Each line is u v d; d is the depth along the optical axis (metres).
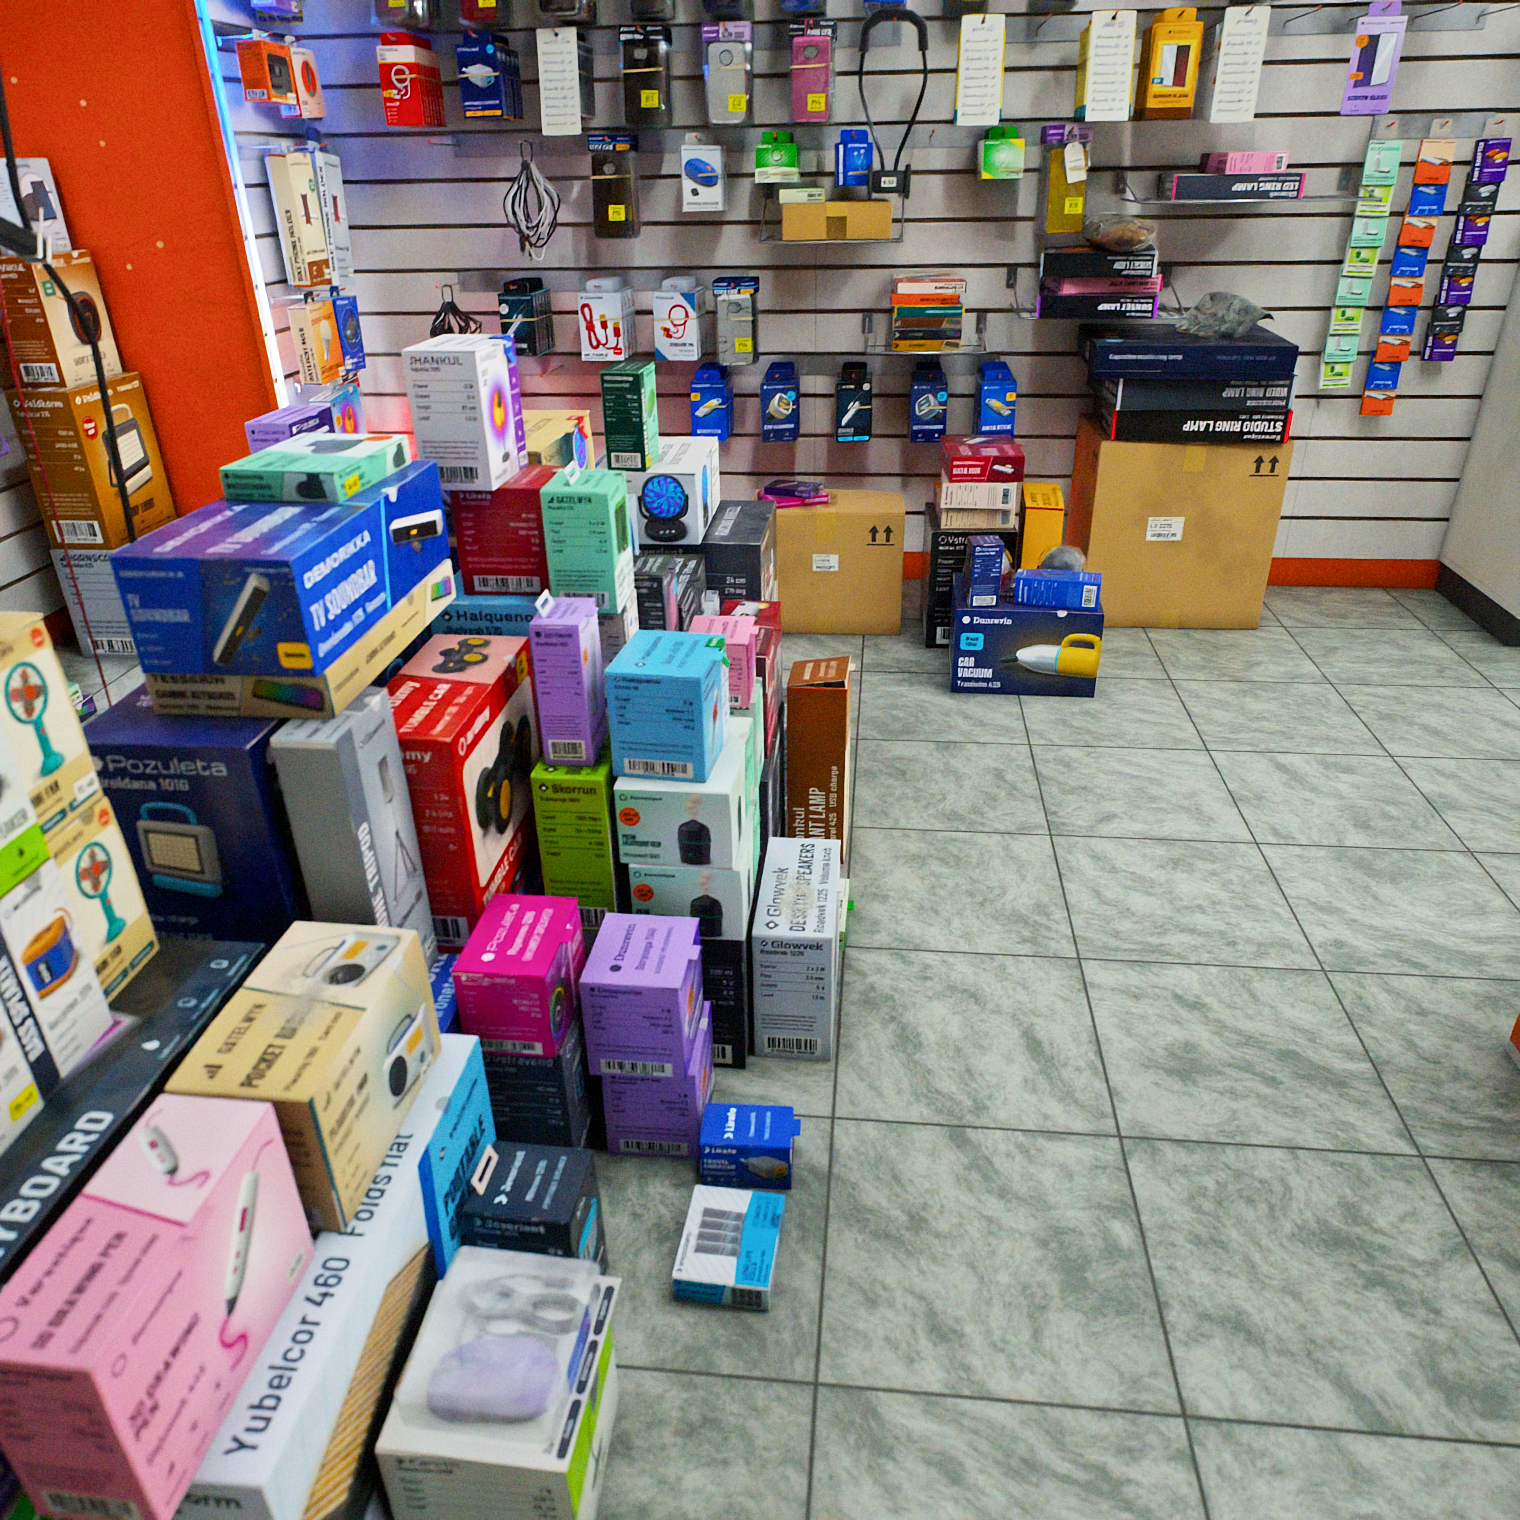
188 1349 0.720
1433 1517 0.952
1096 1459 0.999
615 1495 0.979
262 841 1.011
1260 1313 1.122
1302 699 2.371
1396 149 2.453
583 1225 1.080
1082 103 2.346
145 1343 0.677
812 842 1.544
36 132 2.409
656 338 2.691
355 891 1.046
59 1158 0.787
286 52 2.378
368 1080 0.928
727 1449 1.012
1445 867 1.810
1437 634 2.674
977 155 2.558
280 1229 0.826
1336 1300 1.133
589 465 1.623
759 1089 1.403
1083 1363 1.079
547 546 1.280
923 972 1.599
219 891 1.042
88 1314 0.660
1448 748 2.167
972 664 2.392
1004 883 1.791
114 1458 0.669
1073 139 2.420
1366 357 2.709
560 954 1.158
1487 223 2.502
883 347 2.812
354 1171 0.909
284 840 1.034
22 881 0.809
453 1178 1.044
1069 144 2.417
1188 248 2.641
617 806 1.271
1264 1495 0.970
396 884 1.107
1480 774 2.076
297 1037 0.892
